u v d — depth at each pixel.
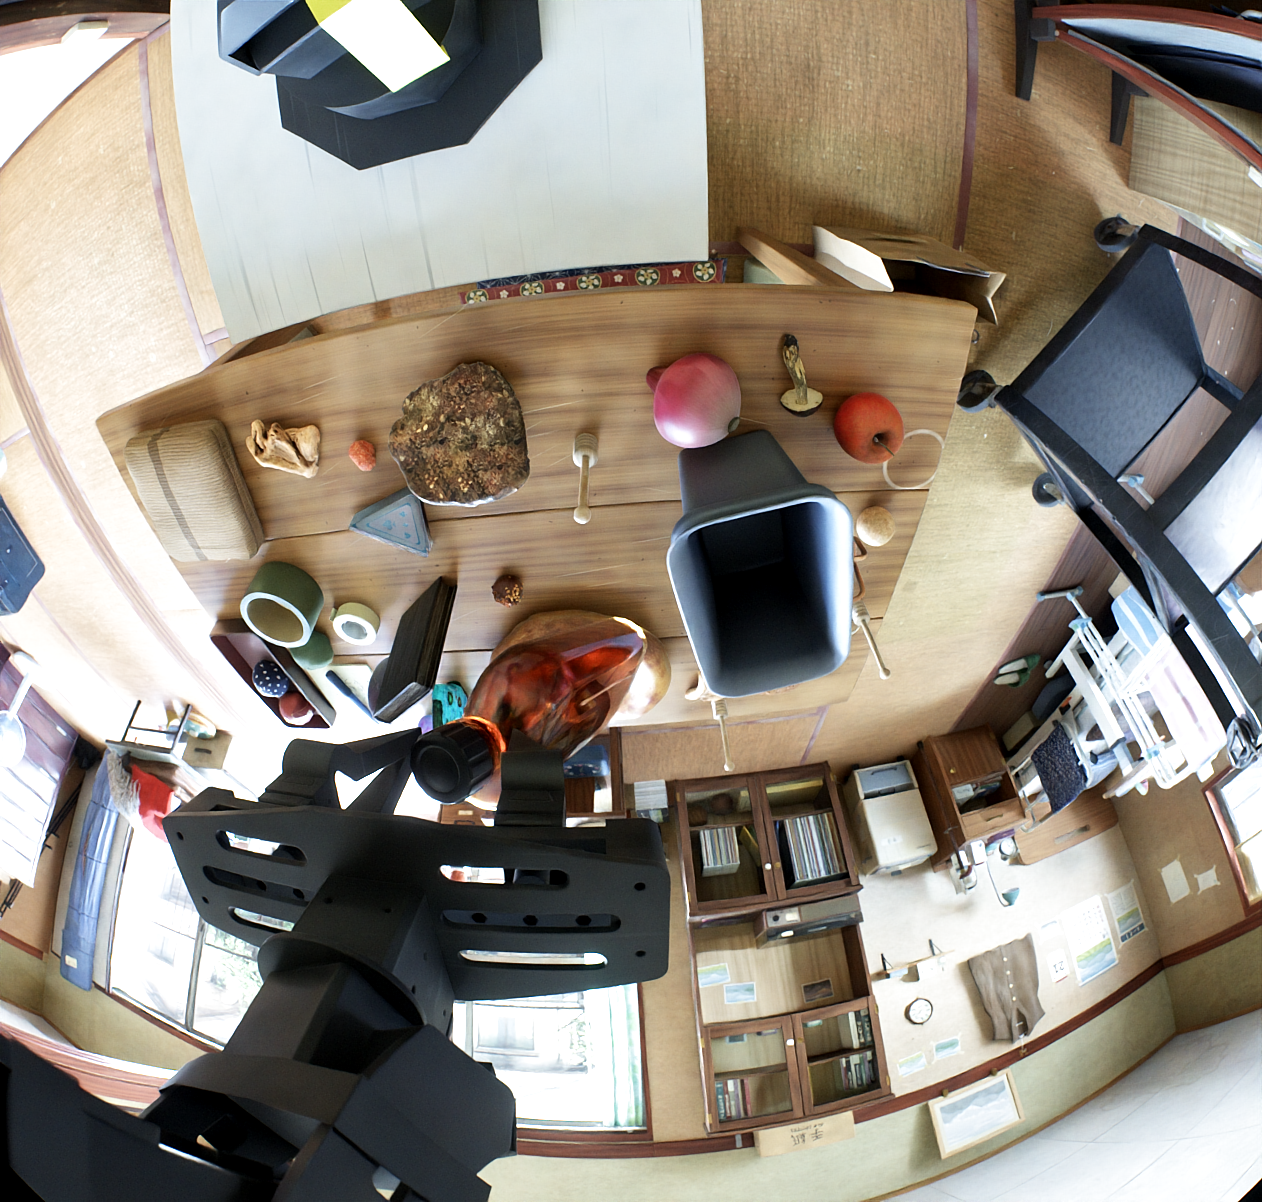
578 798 2.002
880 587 0.606
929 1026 1.694
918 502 0.519
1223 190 0.413
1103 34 0.339
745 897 2.019
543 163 0.309
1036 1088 1.234
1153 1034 1.136
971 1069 1.441
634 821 0.136
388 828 0.108
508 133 0.290
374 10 0.137
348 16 0.133
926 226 0.882
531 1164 1.319
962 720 2.401
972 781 2.249
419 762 0.198
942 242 0.903
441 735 0.195
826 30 0.599
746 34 0.620
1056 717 2.060
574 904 0.114
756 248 0.787
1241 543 0.662
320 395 0.395
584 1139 1.437
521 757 0.155
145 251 0.715
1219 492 0.562
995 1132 1.075
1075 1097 1.085
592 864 0.113
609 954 0.116
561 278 0.835
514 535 0.519
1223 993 0.867
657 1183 1.253
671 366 0.375
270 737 2.136
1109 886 1.959
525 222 0.340
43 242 0.556
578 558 0.545
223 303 0.337
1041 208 0.808
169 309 0.834
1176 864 1.640
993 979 1.753
